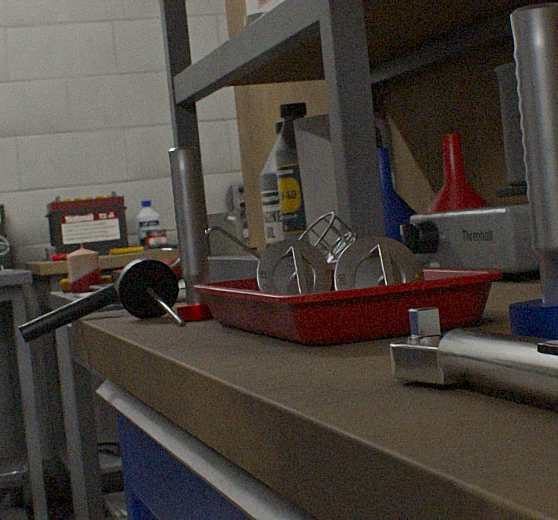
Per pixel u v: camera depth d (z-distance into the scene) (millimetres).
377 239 743
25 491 4811
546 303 531
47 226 4899
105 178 4955
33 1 4880
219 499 786
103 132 4951
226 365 662
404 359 514
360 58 1349
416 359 506
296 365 631
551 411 427
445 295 712
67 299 2696
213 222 2318
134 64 4979
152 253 4340
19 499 4880
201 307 989
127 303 1067
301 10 1442
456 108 1935
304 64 2013
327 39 1356
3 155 4856
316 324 699
